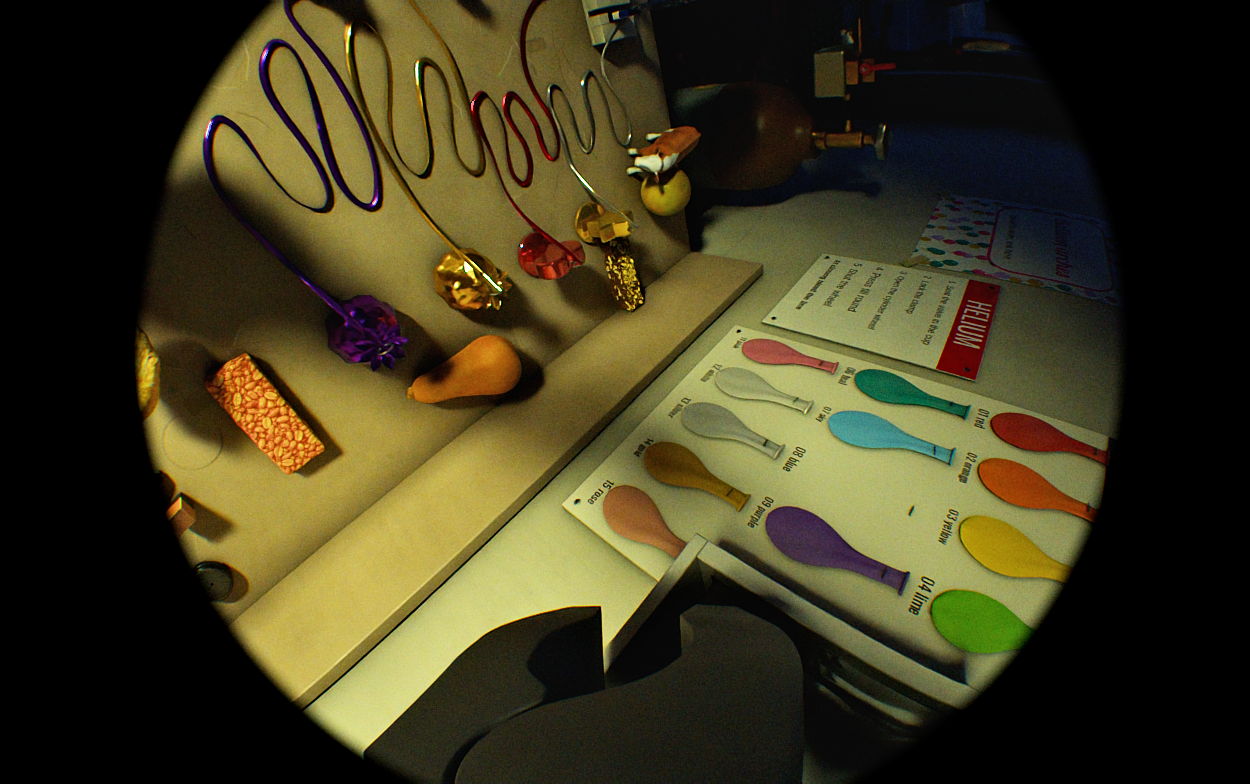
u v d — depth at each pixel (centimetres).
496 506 42.1
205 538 32.9
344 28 31.8
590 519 40.3
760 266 67.7
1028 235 61.6
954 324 50.0
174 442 29.9
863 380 45.6
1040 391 39.8
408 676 32.1
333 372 39.4
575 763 5.3
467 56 40.3
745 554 34.4
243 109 28.4
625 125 57.8
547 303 56.4
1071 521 28.4
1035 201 69.8
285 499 38.4
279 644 33.2
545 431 49.0
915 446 37.8
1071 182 73.0
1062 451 33.3
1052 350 43.4
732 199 98.1
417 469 48.5
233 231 30.5
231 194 29.6
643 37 55.7
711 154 78.5
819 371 48.8
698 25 108.7
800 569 32.4
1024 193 72.9
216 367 31.8
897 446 38.4
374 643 34.1
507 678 7.8
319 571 39.5
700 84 118.2
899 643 26.5
